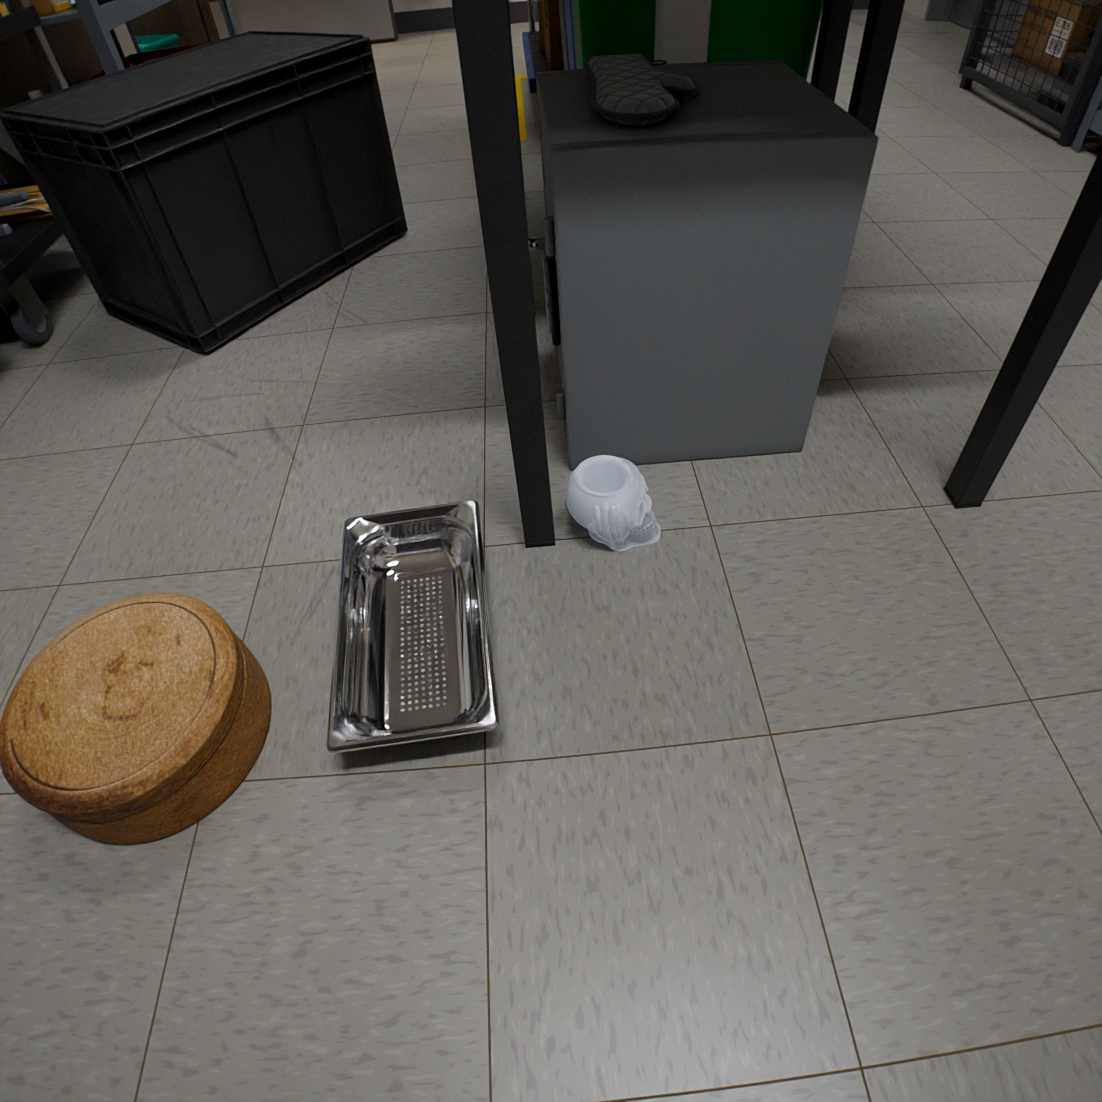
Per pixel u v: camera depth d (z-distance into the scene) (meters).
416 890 0.626
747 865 0.630
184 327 1.245
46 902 0.620
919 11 3.241
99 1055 0.534
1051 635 0.780
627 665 0.784
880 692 0.744
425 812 0.677
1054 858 0.614
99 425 1.144
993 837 0.631
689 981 0.566
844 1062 0.519
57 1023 0.550
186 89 1.090
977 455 0.860
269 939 0.598
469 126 0.521
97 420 1.154
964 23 3.059
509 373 0.702
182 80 1.143
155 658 0.684
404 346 1.253
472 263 1.466
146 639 0.700
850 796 0.669
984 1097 0.495
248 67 1.169
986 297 1.306
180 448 1.086
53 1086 0.518
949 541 0.886
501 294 0.635
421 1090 0.518
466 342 1.251
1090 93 1.791
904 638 0.789
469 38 0.474
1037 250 1.443
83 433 1.131
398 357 1.229
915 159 1.830
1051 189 1.681
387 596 0.861
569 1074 0.524
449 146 2.018
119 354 1.302
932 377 1.130
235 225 1.219
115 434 1.123
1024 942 0.568
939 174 1.752
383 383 1.176
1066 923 0.575
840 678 0.759
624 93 0.712
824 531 0.907
